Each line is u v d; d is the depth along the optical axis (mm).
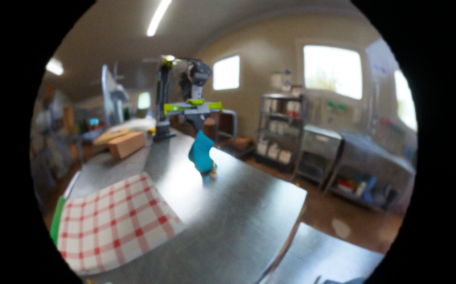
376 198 450
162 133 630
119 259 58
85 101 2199
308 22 731
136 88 3970
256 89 2121
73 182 156
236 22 1586
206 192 232
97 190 167
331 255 92
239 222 164
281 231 138
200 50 2961
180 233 137
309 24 747
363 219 482
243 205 199
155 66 3060
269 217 168
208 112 320
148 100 4668
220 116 2654
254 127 2448
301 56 1221
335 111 1139
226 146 2389
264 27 1369
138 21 842
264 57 1716
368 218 431
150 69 3107
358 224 480
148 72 3235
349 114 956
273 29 1278
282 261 129
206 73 270
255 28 1506
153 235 118
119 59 1758
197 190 236
